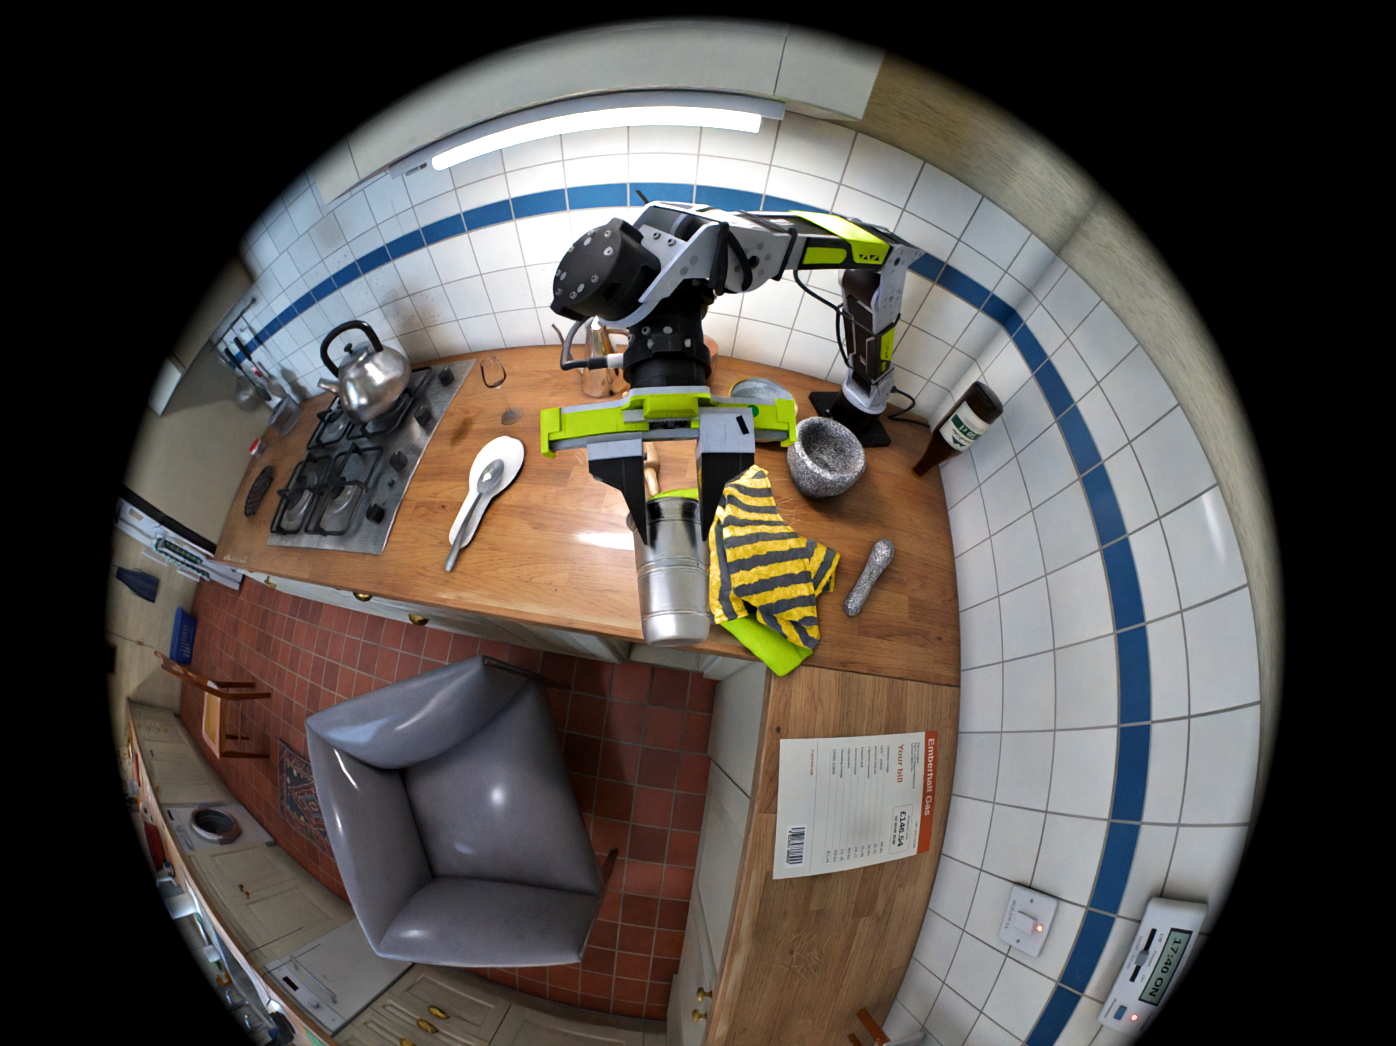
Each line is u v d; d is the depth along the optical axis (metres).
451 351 0.609
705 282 0.179
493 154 0.169
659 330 0.196
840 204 0.276
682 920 1.213
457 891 0.669
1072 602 0.310
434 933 0.542
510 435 0.576
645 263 0.148
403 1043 0.408
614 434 0.229
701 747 1.371
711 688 1.420
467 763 0.837
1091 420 0.234
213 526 0.417
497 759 0.850
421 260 0.337
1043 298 0.234
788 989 0.415
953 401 0.567
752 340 0.602
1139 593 0.194
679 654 1.268
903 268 0.221
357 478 0.531
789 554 0.507
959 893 0.398
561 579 0.527
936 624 0.563
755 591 0.495
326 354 0.343
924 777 0.506
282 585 0.918
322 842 1.049
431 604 0.515
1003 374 0.399
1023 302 0.284
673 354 0.197
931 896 0.459
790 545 0.508
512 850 0.796
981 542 0.516
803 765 0.498
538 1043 0.728
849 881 0.465
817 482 0.518
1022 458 0.395
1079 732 0.272
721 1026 0.391
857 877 0.466
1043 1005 0.135
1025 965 0.205
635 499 0.240
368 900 0.522
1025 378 0.347
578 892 0.834
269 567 0.475
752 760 0.671
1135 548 0.197
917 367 0.549
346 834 0.555
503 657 1.377
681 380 0.208
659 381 0.207
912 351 0.517
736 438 0.229
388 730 0.642
